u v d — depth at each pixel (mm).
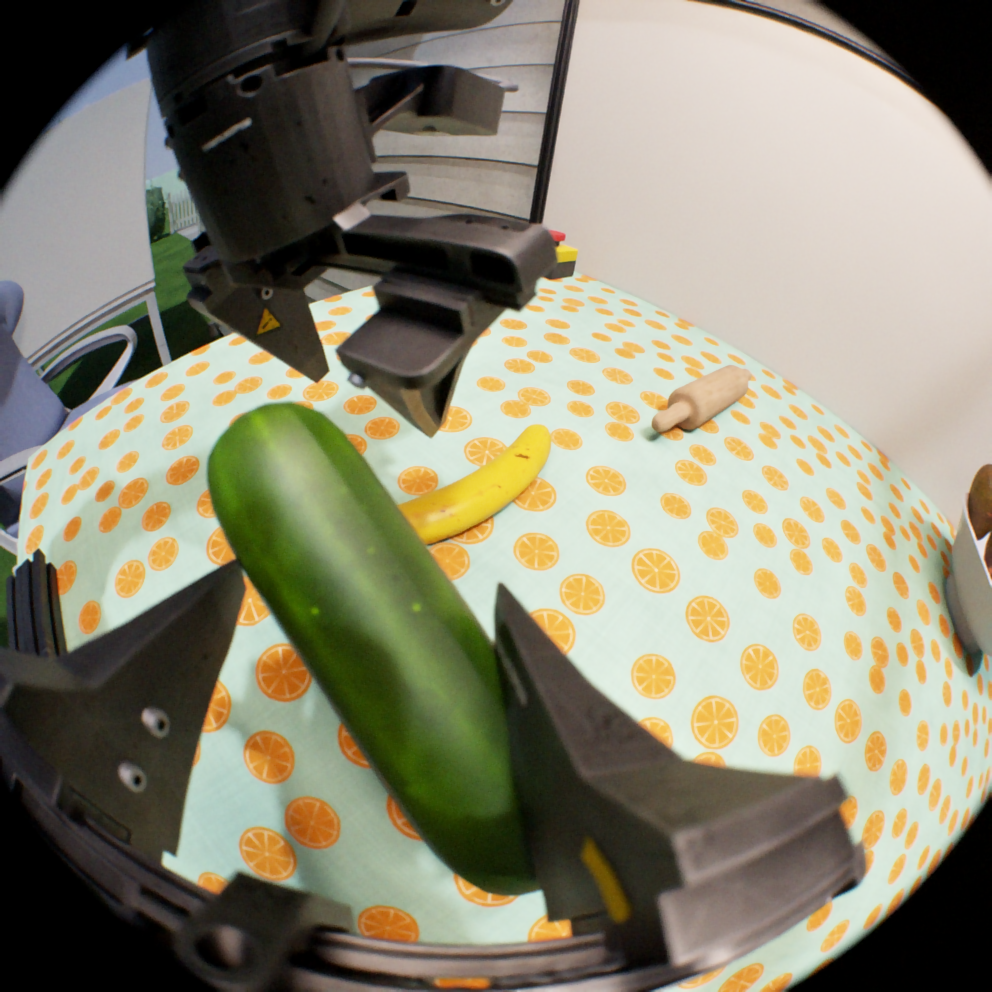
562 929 102
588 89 457
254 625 198
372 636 75
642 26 300
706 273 541
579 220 641
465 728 76
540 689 62
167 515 236
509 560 254
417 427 156
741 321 541
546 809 56
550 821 53
